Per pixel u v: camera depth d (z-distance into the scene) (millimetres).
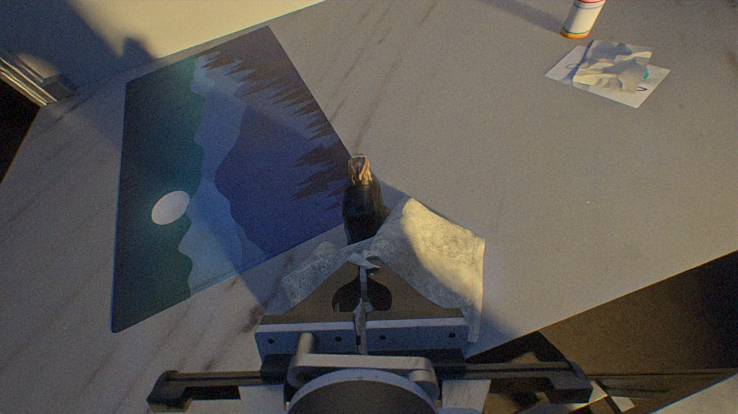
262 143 441
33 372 308
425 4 585
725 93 348
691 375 460
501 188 331
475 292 263
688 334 809
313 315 123
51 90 612
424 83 453
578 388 104
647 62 395
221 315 307
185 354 291
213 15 628
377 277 167
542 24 483
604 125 353
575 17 428
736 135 316
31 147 549
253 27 662
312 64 537
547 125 368
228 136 464
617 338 832
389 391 86
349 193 258
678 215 282
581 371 109
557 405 670
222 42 648
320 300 148
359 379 88
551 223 299
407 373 98
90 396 285
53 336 327
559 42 451
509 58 451
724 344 785
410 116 419
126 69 657
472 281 270
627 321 849
